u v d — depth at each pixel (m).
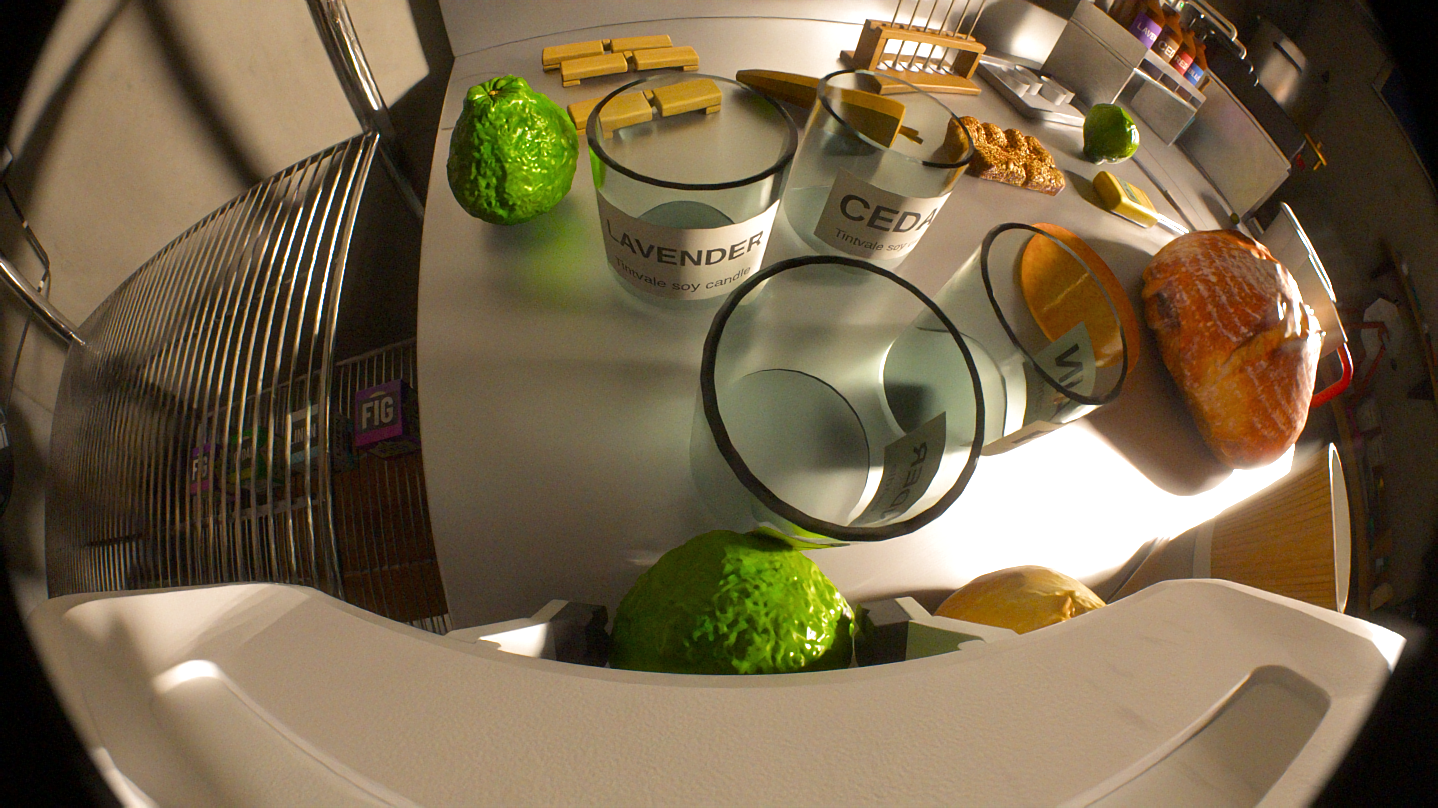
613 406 0.161
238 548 0.106
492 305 0.175
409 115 0.315
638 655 0.083
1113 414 0.184
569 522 0.140
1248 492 0.169
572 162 0.178
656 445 0.156
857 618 0.096
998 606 0.099
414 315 0.562
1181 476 0.170
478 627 0.075
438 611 0.408
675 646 0.076
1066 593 0.092
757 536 0.115
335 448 0.352
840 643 0.082
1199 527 0.155
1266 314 0.127
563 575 0.132
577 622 0.087
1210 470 0.174
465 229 0.192
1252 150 0.355
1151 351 0.212
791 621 0.077
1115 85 0.328
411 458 0.487
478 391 0.157
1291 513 0.078
